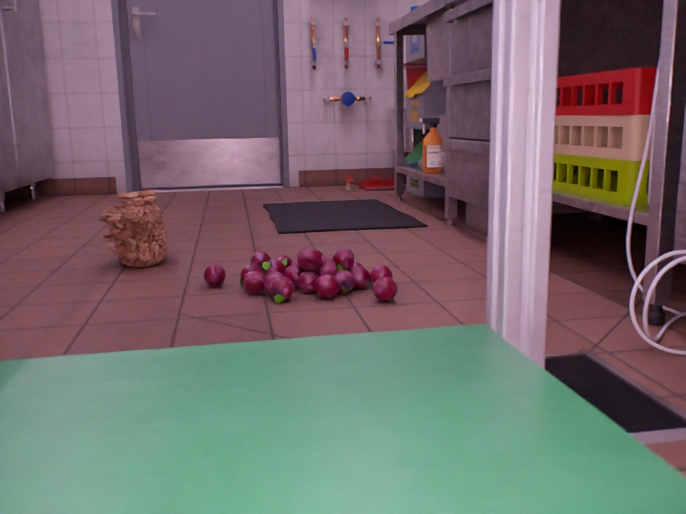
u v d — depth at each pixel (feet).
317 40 13.566
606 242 7.459
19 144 10.904
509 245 1.979
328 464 1.309
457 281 5.861
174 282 6.038
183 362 1.875
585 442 1.374
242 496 1.204
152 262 6.668
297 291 5.637
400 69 11.027
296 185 14.071
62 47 12.836
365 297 5.407
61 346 4.378
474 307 5.064
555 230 8.281
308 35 13.519
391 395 1.625
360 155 14.164
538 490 1.203
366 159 14.201
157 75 13.501
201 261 6.906
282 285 5.249
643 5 6.695
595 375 3.706
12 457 1.362
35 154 11.775
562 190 5.955
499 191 2.033
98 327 4.766
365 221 9.179
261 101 13.926
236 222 9.449
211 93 13.735
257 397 1.630
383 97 14.004
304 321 4.805
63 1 12.684
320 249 7.401
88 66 12.975
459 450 1.352
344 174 14.177
